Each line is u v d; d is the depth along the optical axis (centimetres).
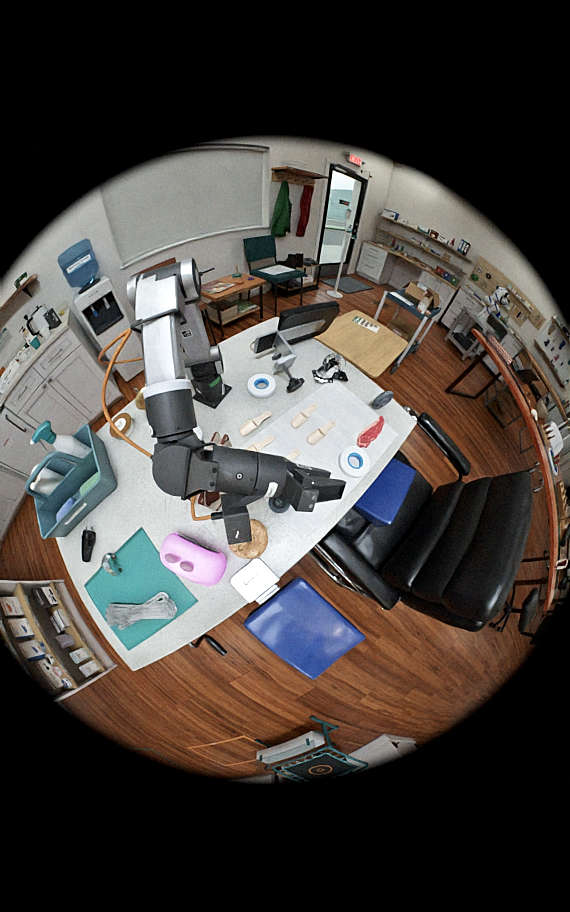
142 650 31.7
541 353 88.9
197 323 31.3
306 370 63.1
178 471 20.6
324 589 102.9
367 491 66.7
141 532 44.0
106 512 45.2
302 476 23.7
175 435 20.9
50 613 63.0
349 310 203.5
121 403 146.4
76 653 48.9
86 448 44.9
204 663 81.6
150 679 69.7
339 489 29.1
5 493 77.5
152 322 17.5
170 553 34.4
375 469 51.5
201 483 21.6
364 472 48.8
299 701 70.2
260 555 43.6
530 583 44.6
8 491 80.9
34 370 61.5
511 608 63.0
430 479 127.7
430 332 207.3
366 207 126.0
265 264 175.8
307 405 57.7
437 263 159.4
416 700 55.3
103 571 39.0
